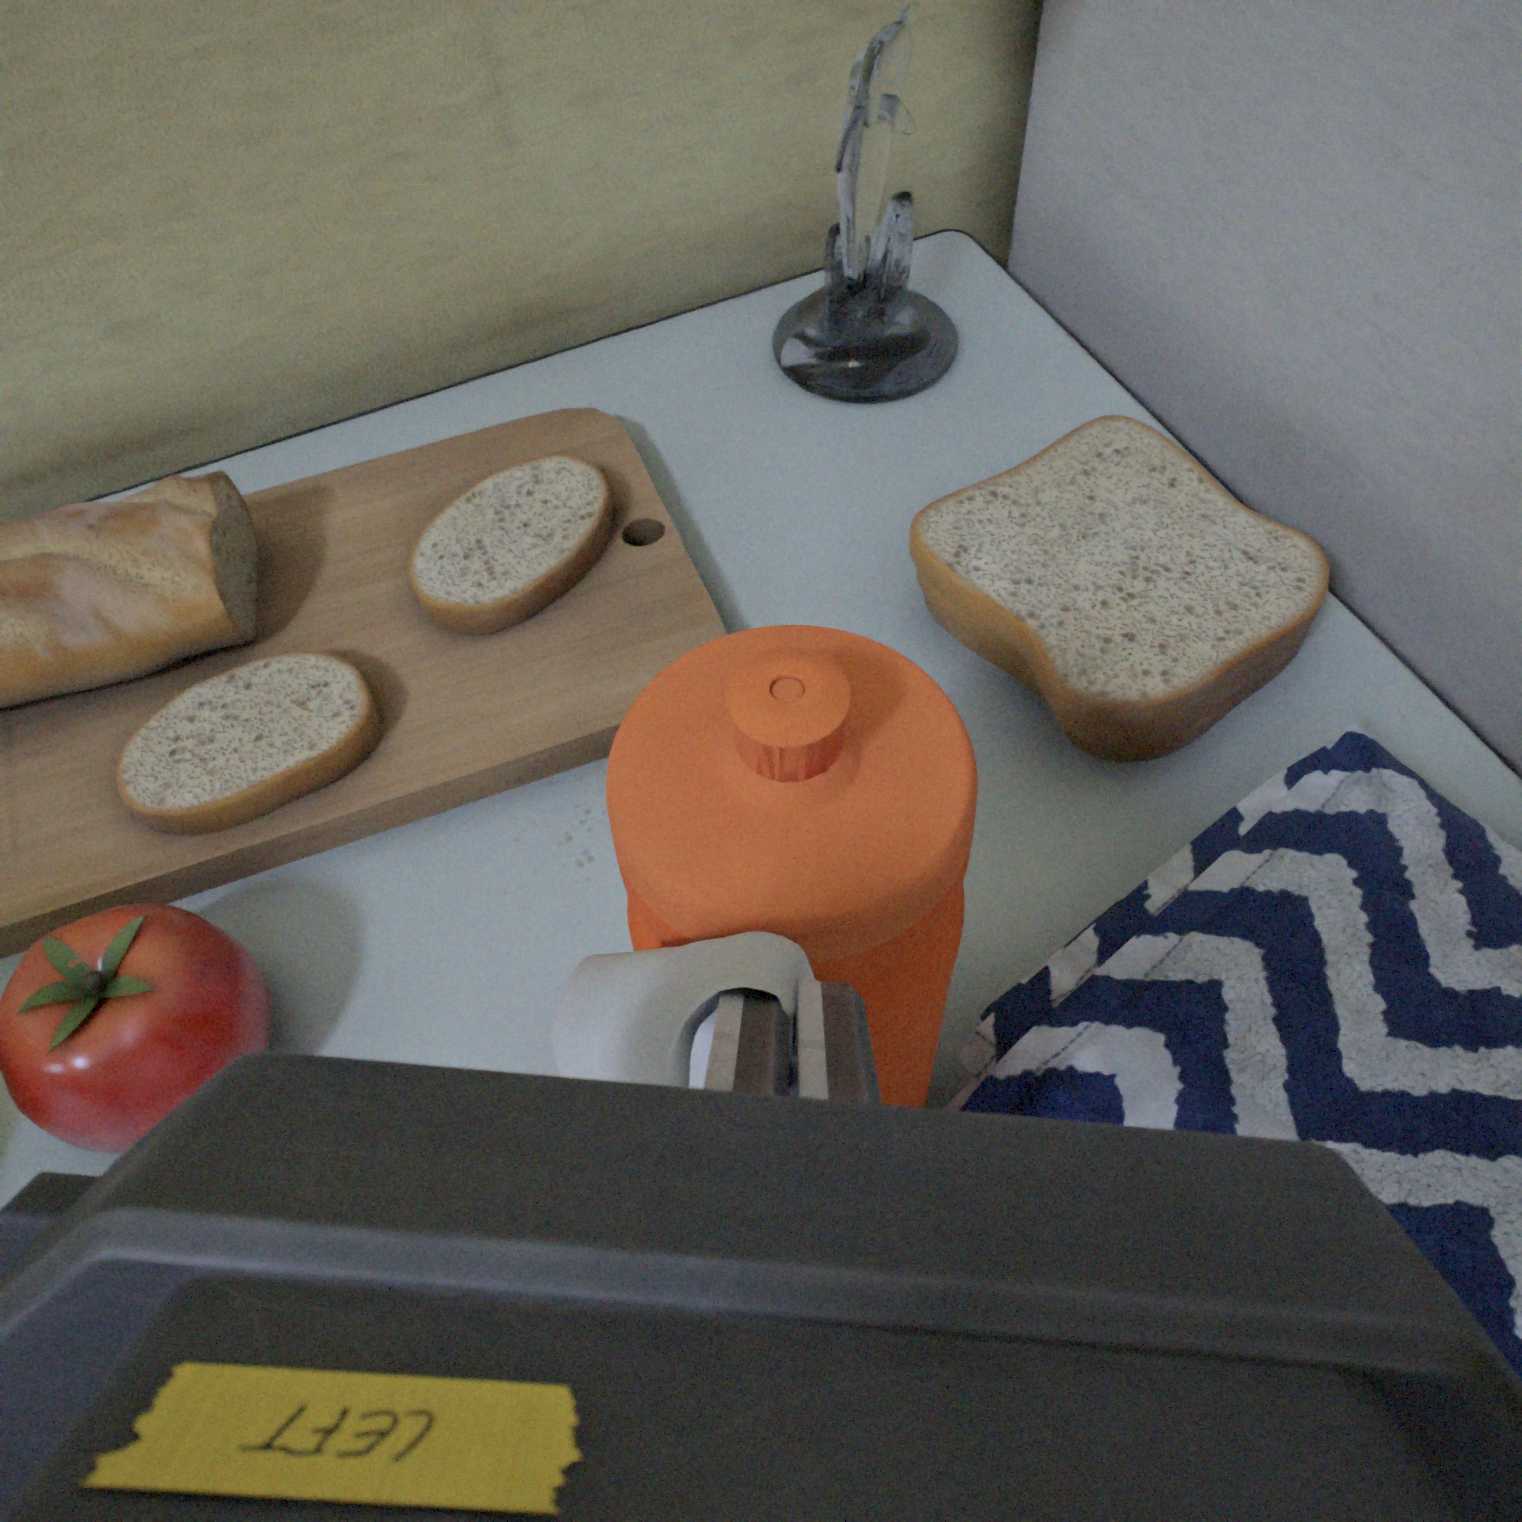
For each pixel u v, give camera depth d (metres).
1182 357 0.553
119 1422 0.068
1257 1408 0.076
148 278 0.486
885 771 0.225
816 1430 0.071
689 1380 0.074
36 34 0.412
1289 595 0.415
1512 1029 0.317
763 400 0.543
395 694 0.435
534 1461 0.067
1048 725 0.437
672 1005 0.176
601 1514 0.064
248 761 0.403
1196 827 0.411
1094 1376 0.077
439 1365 0.074
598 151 0.527
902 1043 0.265
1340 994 0.325
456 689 0.435
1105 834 0.411
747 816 0.220
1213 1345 0.079
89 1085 0.321
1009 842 0.410
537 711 0.428
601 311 0.586
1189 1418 0.074
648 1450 0.069
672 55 0.510
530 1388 0.072
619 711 0.427
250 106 0.456
